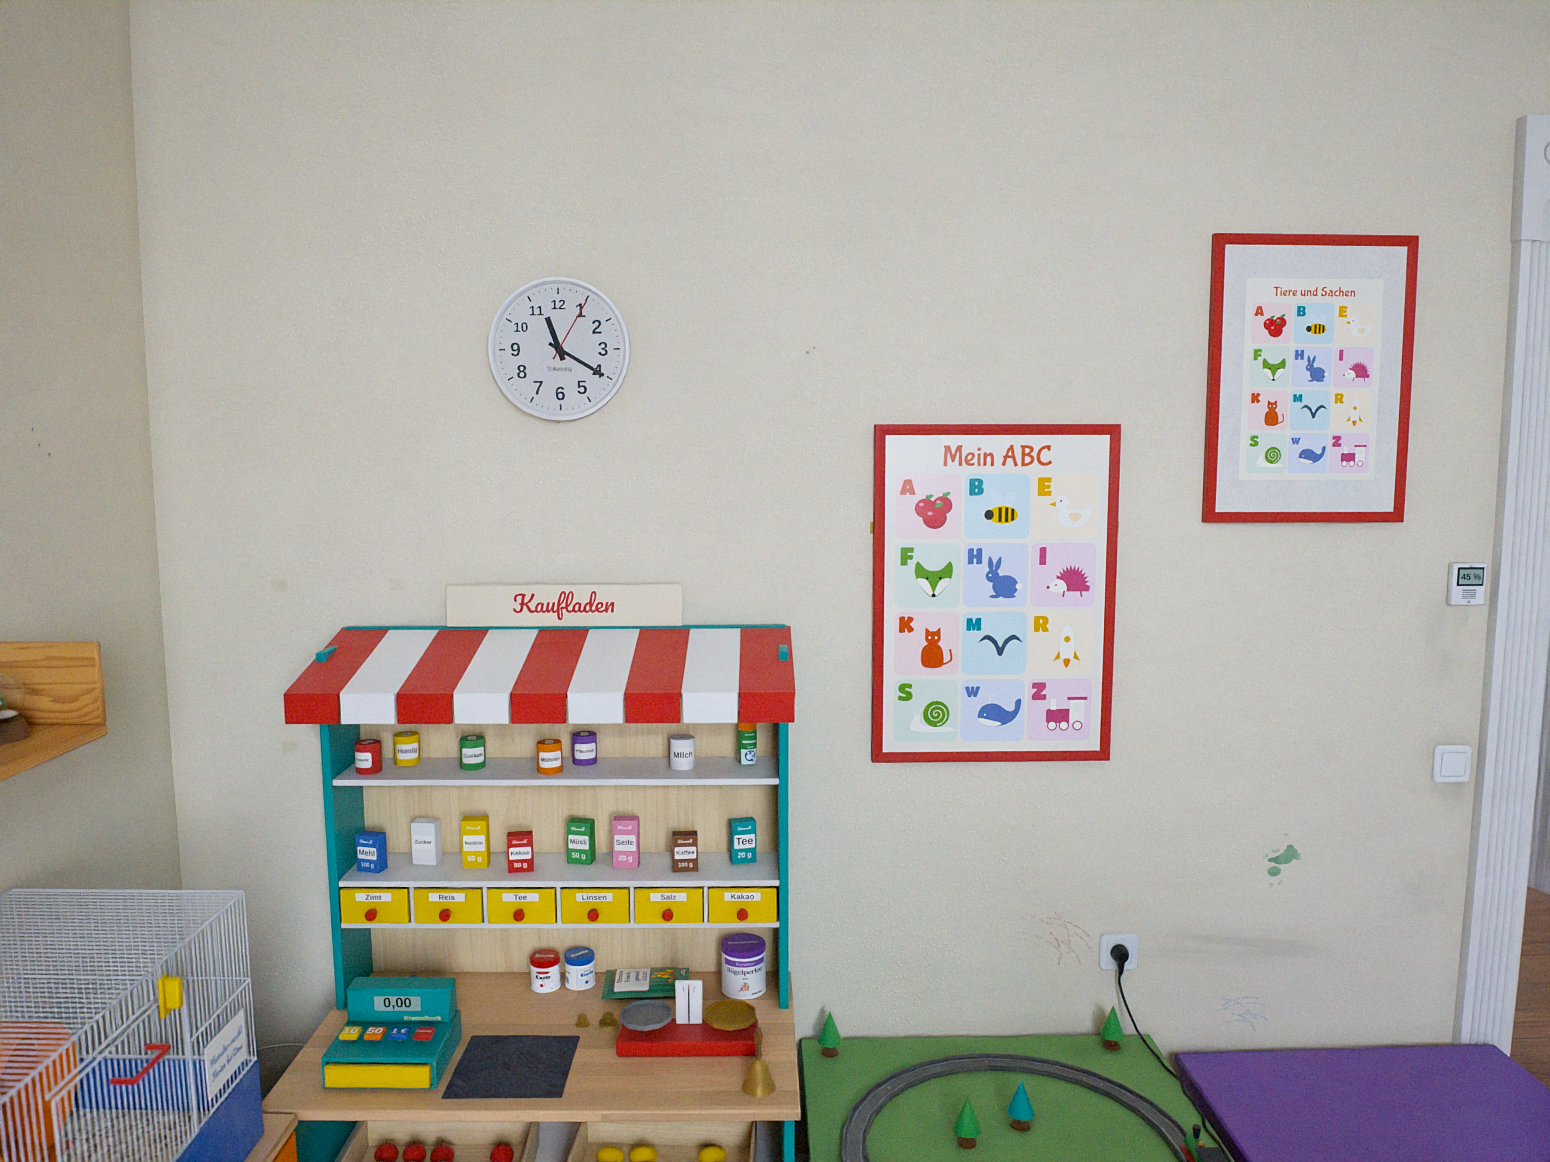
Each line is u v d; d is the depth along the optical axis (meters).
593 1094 1.859
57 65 1.888
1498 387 2.214
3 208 1.754
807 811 2.305
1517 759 2.286
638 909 2.117
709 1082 1.896
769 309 2.185
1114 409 2.213
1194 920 2.340
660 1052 1.973
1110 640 2.248
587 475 2.221
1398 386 2.198
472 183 2.153
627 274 2.175
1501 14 2.128
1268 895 2.335
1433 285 2.189
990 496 2.217
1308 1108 2.118
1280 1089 2.185
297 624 2.251
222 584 2.240
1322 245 2.163
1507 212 2.173
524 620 2.208
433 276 2.173
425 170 2.149
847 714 2.282
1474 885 2.308
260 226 2.158
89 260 1.992
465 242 2.166
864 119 2.144
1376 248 2.165
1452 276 2.187
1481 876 2.303
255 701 2.269
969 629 2.248
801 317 2.188
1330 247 2.165
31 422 1.831
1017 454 2.208
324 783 2.090
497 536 2.233
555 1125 2.191
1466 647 2.276
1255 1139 2.025
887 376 2.202
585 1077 1.911
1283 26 2.129
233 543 2.231
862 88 2.138
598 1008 2.152
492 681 1.986
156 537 2.227
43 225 1.858
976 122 2.147
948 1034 2.365
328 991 2.343
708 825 2.273
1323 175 2.163
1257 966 2.353
